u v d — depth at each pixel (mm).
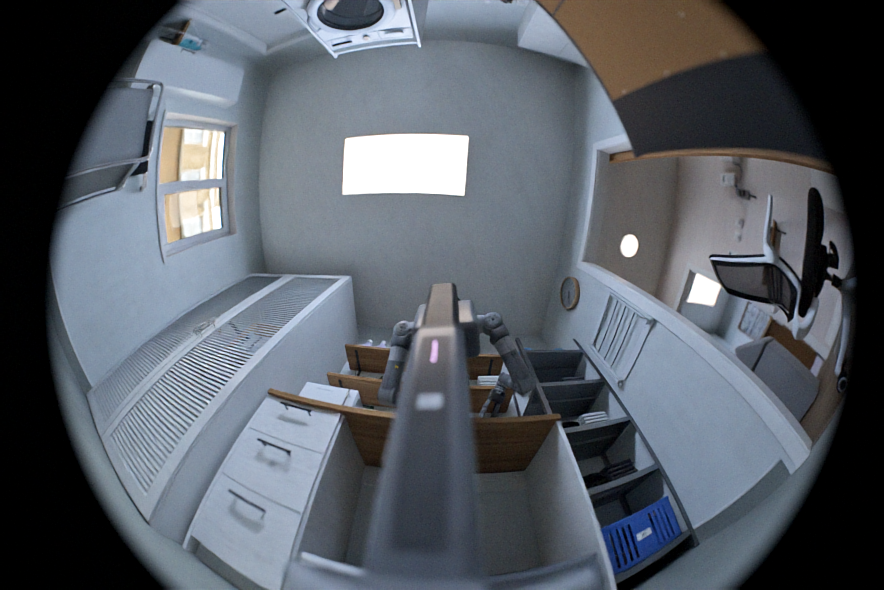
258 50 713
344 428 836
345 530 633
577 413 1466
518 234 2126
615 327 1304
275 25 533
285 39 771
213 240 1345
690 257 1726
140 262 555
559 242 2149
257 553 215
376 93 1524
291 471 538
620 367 1201
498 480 1028
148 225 574
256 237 1967
